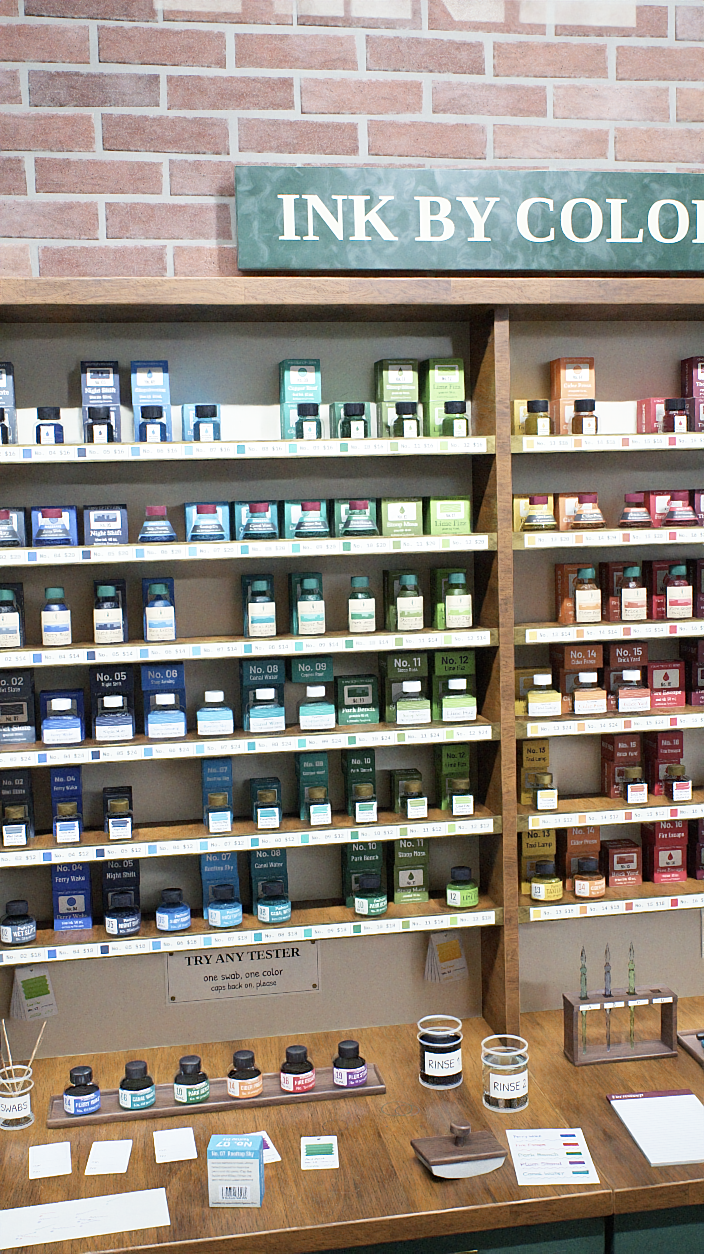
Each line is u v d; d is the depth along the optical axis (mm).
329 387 2104
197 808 2126
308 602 2009
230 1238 1585
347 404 2005
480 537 2020
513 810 2063
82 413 1982
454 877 2103
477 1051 2099
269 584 2056
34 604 2054
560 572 2157
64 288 1850
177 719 1996
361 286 1921
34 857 1945
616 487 2201
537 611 2196
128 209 2059
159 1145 1814
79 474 2049
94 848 1959
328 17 2085
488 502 2064
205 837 1987
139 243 2069
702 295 2012
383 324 2110
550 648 2196
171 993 2142
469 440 2003
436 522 2085
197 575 2094
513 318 2111
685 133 2204
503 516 2019
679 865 2213
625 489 2204
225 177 2079
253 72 2076
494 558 2043
